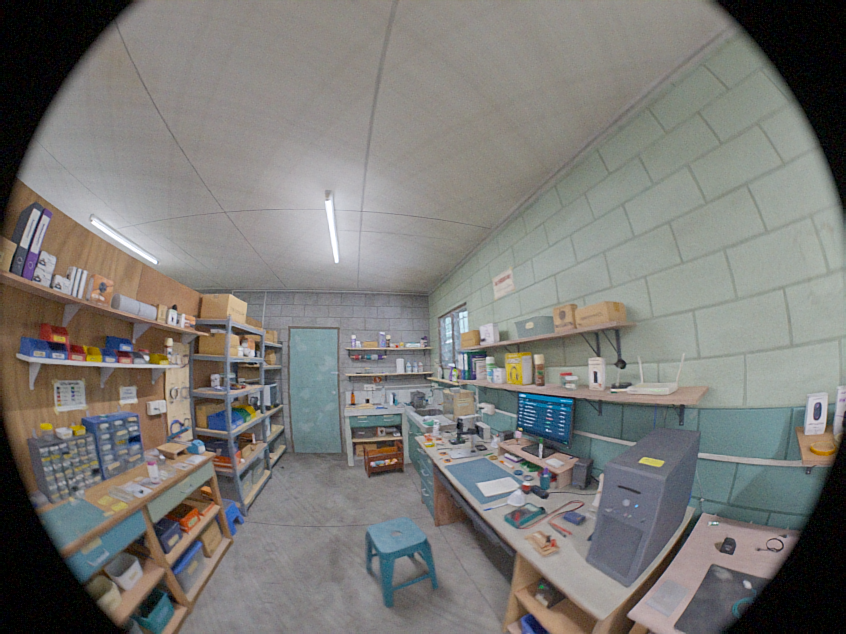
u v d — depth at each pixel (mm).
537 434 1323
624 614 225
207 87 485
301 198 1521
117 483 376
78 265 368
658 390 596
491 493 1012
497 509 873
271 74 568
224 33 286
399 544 942
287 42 445
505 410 1893
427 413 3048
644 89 511
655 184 670
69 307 323
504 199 1668
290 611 569
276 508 1597
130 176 677
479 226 2092
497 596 774
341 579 921
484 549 1235
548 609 430
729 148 279
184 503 851
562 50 496
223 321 1626
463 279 2777
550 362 1435
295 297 3516
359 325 3742
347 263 2818
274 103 725
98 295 472
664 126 520
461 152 1215
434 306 3822
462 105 882
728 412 389
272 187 1334
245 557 875
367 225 2014
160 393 1052
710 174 403
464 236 2284
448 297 3241
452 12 414
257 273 2817
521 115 905
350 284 3617
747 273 343
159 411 979
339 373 3521
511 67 640
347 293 3772
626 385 803
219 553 767
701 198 475
